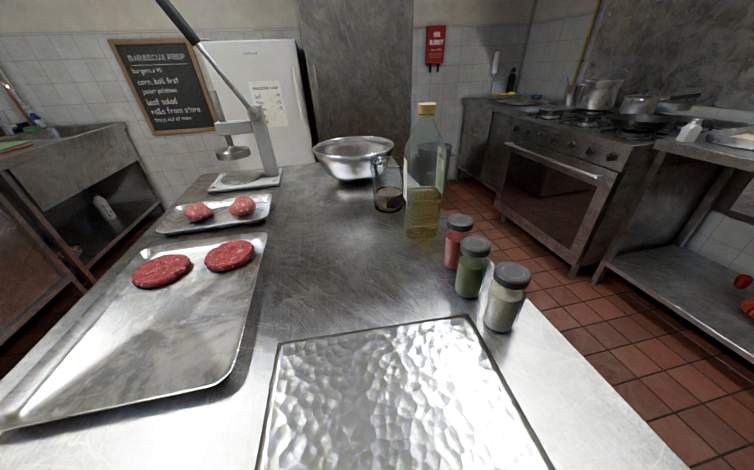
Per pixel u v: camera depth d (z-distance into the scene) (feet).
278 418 1.034
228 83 2.569
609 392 1.071
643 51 5.880
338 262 1.839
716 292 4.555
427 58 8.400
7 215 4.602
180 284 1.692
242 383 1.155
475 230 7.730
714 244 5.270
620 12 6.186
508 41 8.779
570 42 7.467
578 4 7.114
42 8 6.227
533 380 1.121
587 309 5.187
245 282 1.686
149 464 0.927
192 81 7.494
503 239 7.291
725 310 4.235
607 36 6.526
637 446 0.921
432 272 1.717
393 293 1.573
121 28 6.681
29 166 4.985
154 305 1.547
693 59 5.143
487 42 8.657
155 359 1.255
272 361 1.236
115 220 7.604
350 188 2.931
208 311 1.494
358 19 5.509
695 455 3.260
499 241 7.218
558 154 5.450
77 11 6.371
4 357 4.756
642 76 5.968
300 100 6.345
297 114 6.636
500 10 8.284
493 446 0.935
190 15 6.831
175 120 7.881
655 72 5.734
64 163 5.673
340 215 2.413
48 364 1.224
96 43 6.708
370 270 1.756
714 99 4.956
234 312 1.481
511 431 0.970
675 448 3.324
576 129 5.192
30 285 4.906
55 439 1.002
